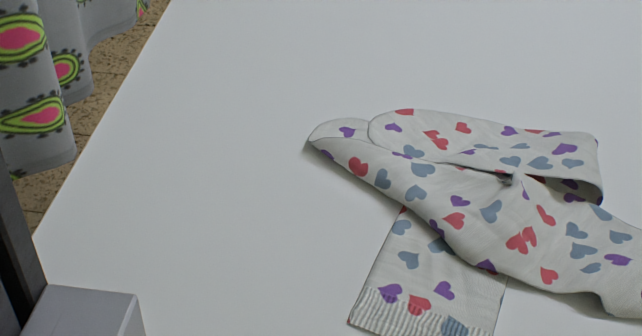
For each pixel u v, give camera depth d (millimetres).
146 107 439
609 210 389
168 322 317
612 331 326
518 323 327
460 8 561
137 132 420
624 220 383
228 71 475
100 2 479
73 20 409
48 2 391
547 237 359
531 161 393
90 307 278
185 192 382
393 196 377
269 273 342
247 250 353
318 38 514
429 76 483
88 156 401
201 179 391
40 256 343
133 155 404
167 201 376
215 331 315
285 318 322
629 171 416
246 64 483
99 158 400
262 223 368
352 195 387
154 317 319
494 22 546
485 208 358
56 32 404
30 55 345
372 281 338
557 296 340
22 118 362
